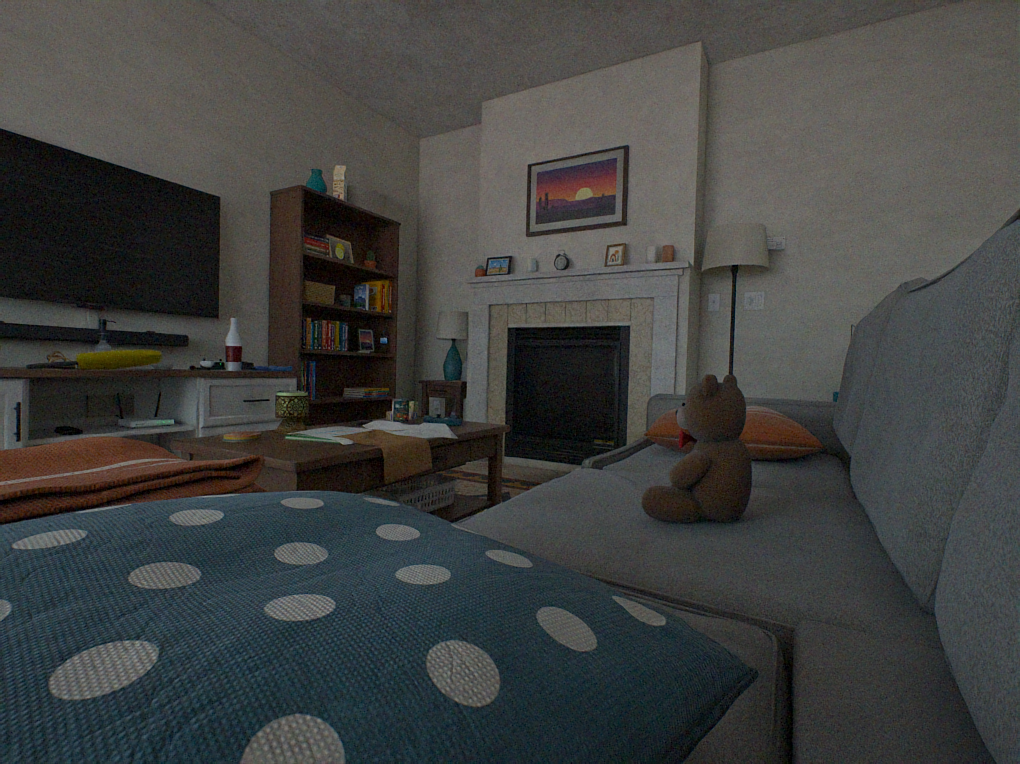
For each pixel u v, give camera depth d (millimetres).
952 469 486
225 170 3042
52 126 2335
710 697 271
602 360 3294
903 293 1063
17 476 643
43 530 272
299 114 3474
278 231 3253
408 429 1871
